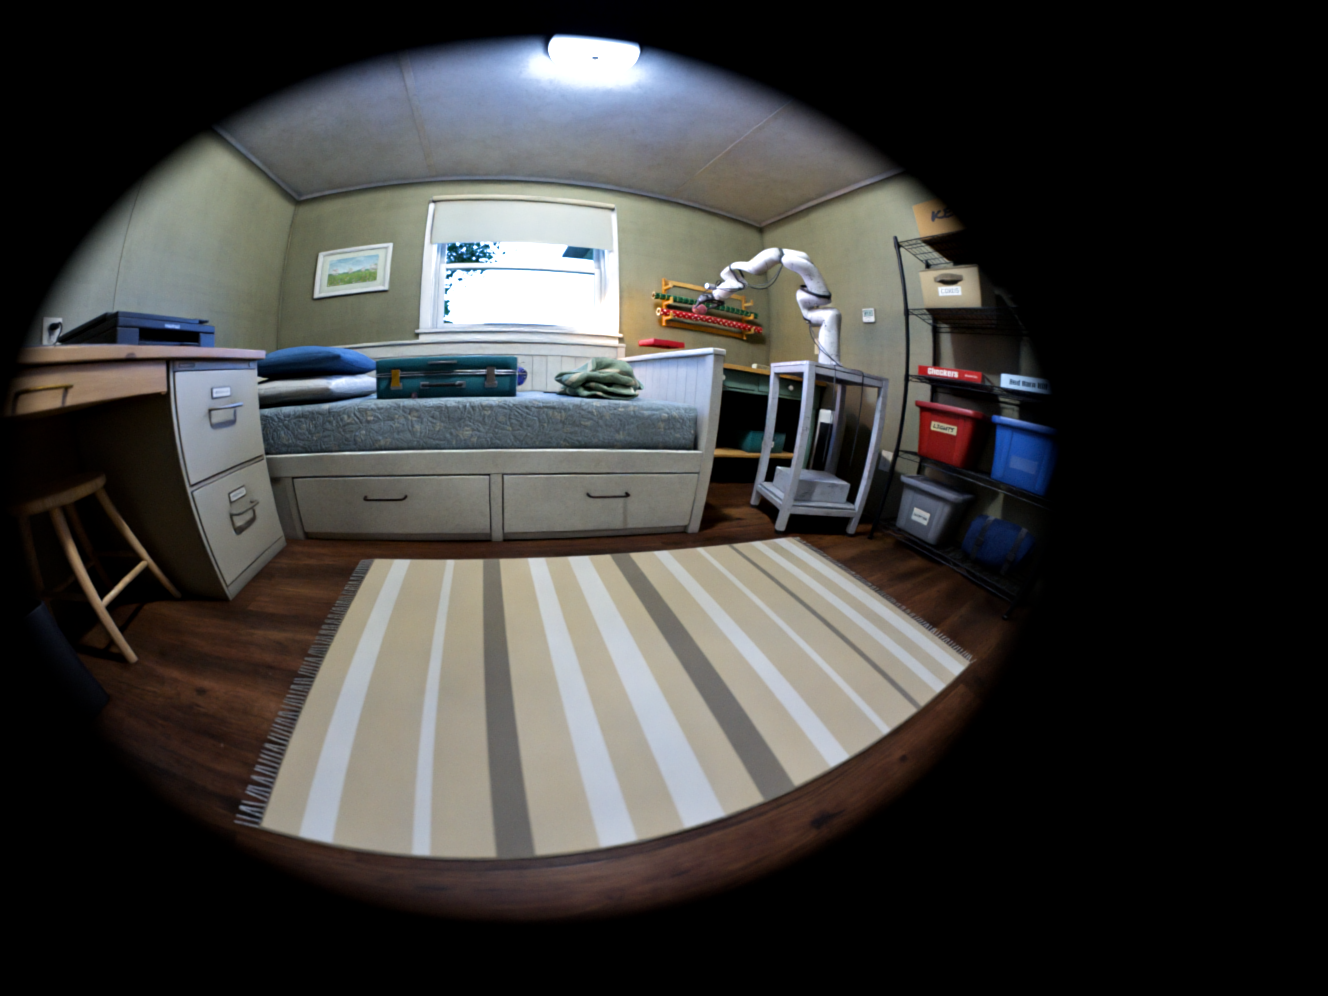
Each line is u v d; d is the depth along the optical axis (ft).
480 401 3.466
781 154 2.584
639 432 3.713
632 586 2.976
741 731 1.327
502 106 2.506
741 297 6.177
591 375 3.808
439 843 0.748
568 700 1.734
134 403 1.652
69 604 1.376
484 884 0.549
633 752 1.314
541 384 6.383
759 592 2.728
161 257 2.103
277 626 2.164
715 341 6.566
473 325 6.277
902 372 3.440
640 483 3.802
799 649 1.911
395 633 2.281
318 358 3.300
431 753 1.302
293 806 0.771
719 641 2.160
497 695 1.771
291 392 3.307
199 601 2.220
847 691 1.377
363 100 1.934
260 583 2.694
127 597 1.922
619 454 3.667
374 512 3.626
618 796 1.036
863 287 3.639
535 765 1.264
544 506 3.786
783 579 2.893
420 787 1.070
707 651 2.072
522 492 3.706
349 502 3.558
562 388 4.414
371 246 5.180
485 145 3.662
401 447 3.525
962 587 2.016
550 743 1.413
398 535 3.810
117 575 2.146
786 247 5.060
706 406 3.616
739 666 1.872
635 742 1.383
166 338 2.058
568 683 1.877
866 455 4.485
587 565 3.361
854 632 1.930
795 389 5.299
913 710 0.977
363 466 3.446
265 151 2.483
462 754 1.317
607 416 3.618
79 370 0.834
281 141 2.369
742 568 3.177
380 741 1.332
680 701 1.650
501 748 1.375
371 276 5.481
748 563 3.267
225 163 2.092
